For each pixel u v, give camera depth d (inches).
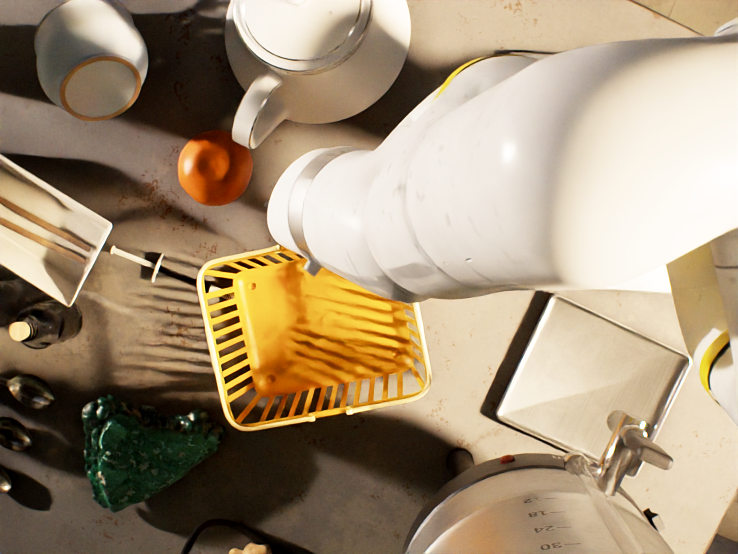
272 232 22.93
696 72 10.04
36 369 31.41
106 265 31.01
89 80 27.30
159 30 30.41
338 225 18.72
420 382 27.99
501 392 30.34
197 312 30.88
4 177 31.03
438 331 30.36
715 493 30.03
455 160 11.85
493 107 11.00
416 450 30.64
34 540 31.82
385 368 30.32
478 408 30.42
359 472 30.82
